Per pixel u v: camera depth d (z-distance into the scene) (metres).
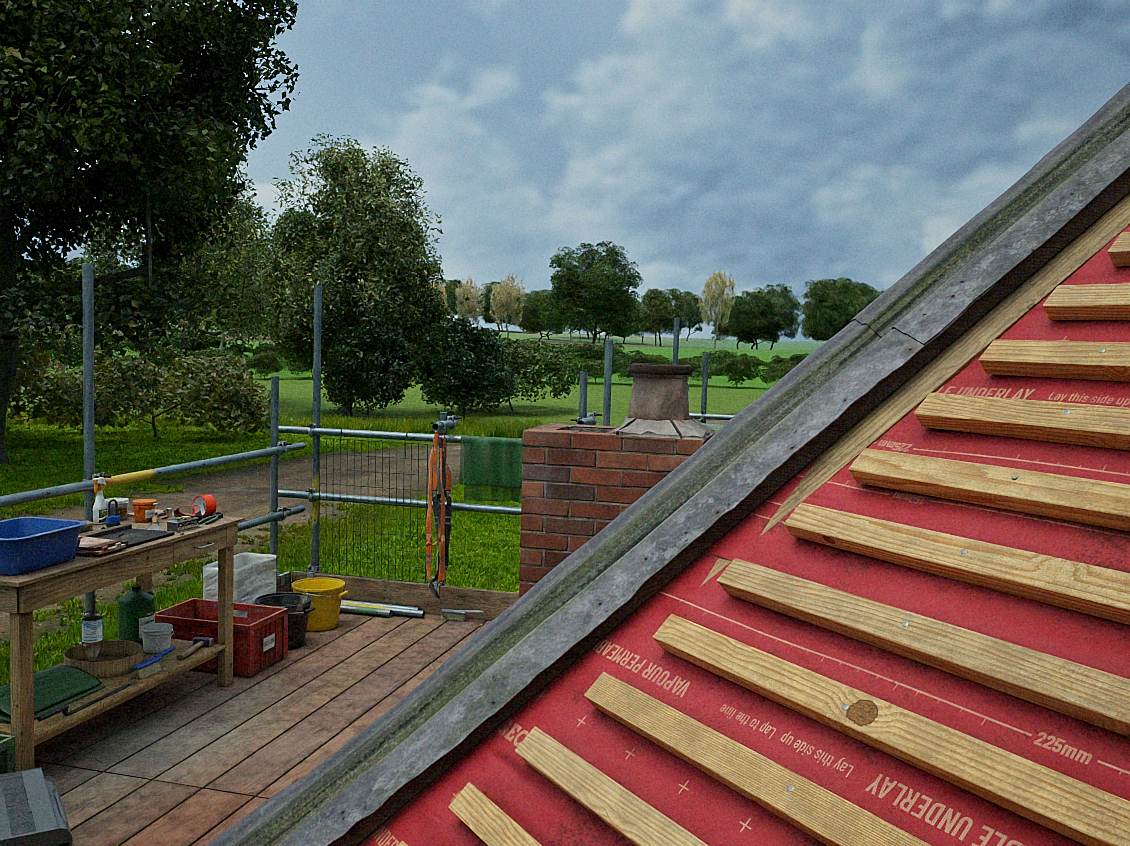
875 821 0.891
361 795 1.337
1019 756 0.858
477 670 1.438
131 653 5.033
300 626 5.955
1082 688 0.869
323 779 1.438
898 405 1.356
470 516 24.596
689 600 1.311
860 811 0.907
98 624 4.828
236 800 4.036
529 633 1.377
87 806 3.950
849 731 0.993
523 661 1.351
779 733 1.063
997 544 1.076
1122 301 1.204
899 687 1.015
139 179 27.683
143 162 28.216
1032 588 0.982
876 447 1.322
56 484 28.167
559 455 4.539
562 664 1.352
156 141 29.680
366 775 1.356
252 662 5.444
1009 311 1.365
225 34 30.971
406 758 1.342
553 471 4.553
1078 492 1.030
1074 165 1.503
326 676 5.503
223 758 4.417
